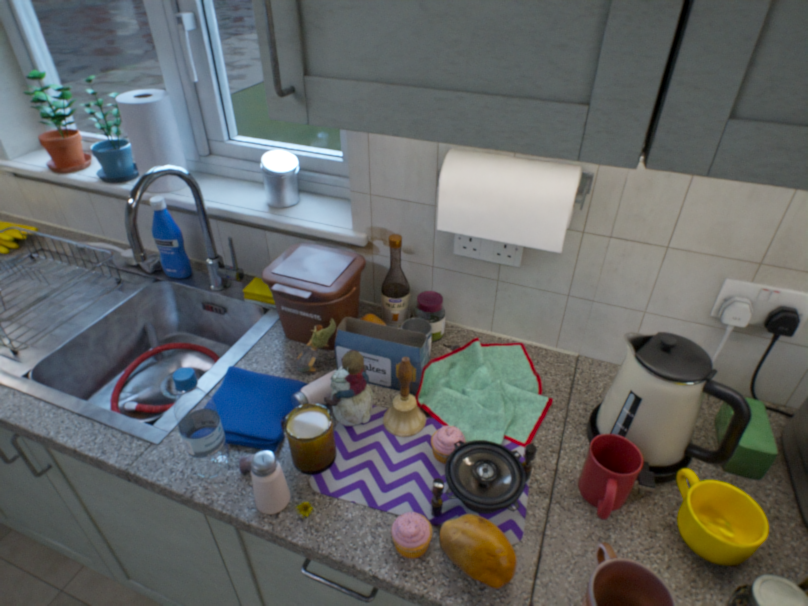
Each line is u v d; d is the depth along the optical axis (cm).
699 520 83.2
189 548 115.2
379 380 107.0
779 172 55.1
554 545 80.7
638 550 80.1
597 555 75.8
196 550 114.2
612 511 85.4
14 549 172.0
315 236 123.3
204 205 123.2
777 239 87.6
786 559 79.0
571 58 56.5
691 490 79.5
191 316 142.9
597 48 55.0
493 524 77.1
